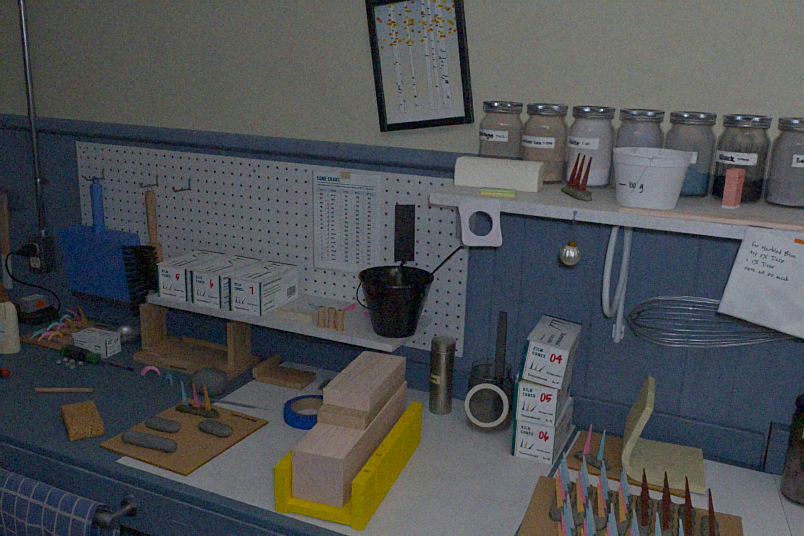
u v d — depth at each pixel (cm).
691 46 137.3
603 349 156.0
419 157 161.6
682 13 136.8
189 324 198.4
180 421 154.2
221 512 127.9
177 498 131.7
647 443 148.5
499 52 152.1
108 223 202.7
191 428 151.5
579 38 145.1
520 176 131.7
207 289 168.7
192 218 190.3
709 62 136.7
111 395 166.3
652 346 151.6
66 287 218.5
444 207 161.1
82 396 165.3
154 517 134.9
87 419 148.9
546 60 148.6
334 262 175.4
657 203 118.8
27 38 201.5
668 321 149.2
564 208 119.8
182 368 179.0
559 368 138.2
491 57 153.0
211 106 184.2
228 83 180.7
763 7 131.3
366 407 132.4
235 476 136.1
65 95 203.2
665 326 149.6
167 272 172.5
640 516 124.7
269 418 158.1
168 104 189.5
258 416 158.8
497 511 128.2
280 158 178.4
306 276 179.8
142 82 191.4
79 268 204.8
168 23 184.1
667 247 146.1
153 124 192.9
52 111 206.5
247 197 181.9
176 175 189.4
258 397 167.6
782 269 108.4
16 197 216.4
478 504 130.0
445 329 167.5
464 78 153.8
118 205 199.8
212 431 148.5
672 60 139.2
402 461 139.1
